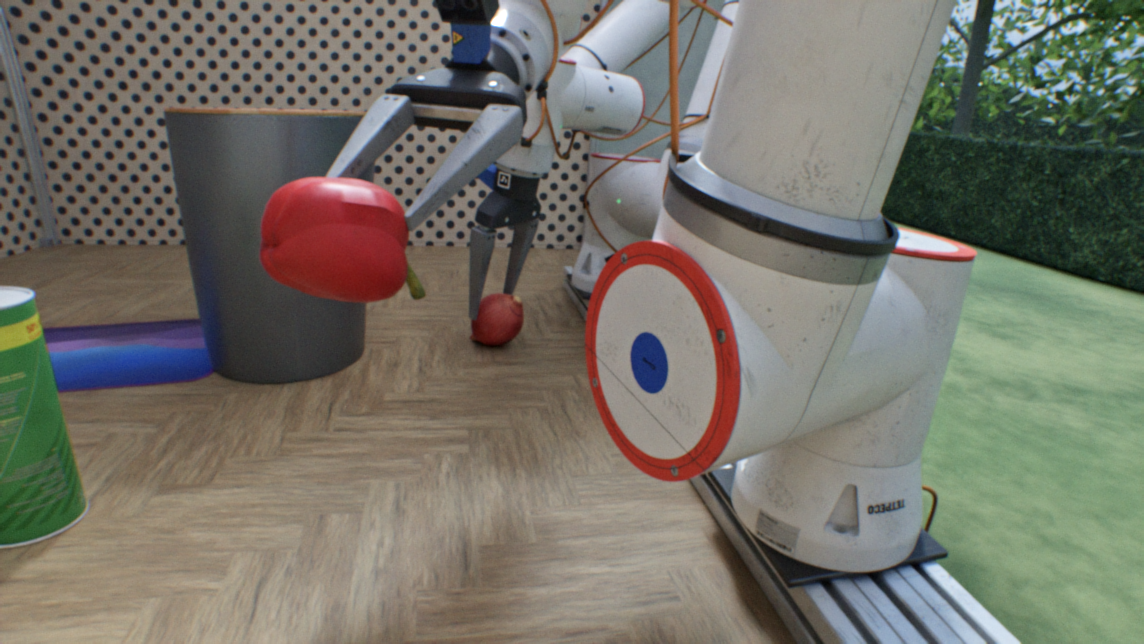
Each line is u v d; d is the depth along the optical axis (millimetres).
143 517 434
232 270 621
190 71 1185
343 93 1280
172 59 1169
